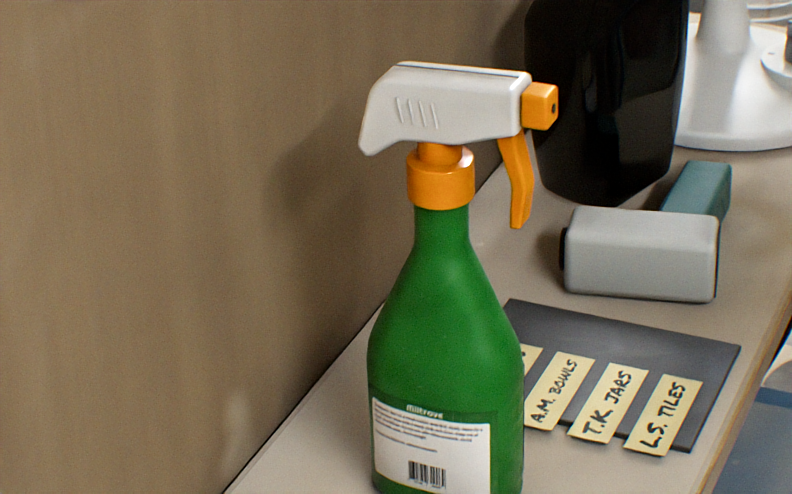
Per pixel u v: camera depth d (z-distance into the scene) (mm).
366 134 852
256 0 897
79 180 772
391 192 1098
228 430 944
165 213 847
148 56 809
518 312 1082
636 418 979
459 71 829
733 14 1310
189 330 887
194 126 859
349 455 968
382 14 1043
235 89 892
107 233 801
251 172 922
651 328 1060
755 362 1030
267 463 964
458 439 889
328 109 996
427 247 862
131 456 852
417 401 889
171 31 824
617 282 1089
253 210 931
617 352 1039
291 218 975
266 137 932
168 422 881
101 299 805
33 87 728
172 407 883
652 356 1033
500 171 1254
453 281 864
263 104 922
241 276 930
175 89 837
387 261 1110
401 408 895
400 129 842
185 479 907
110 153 792
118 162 800
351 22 1006
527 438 975
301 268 996
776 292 1098
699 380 1009
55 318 771
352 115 1027
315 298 1020
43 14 726
